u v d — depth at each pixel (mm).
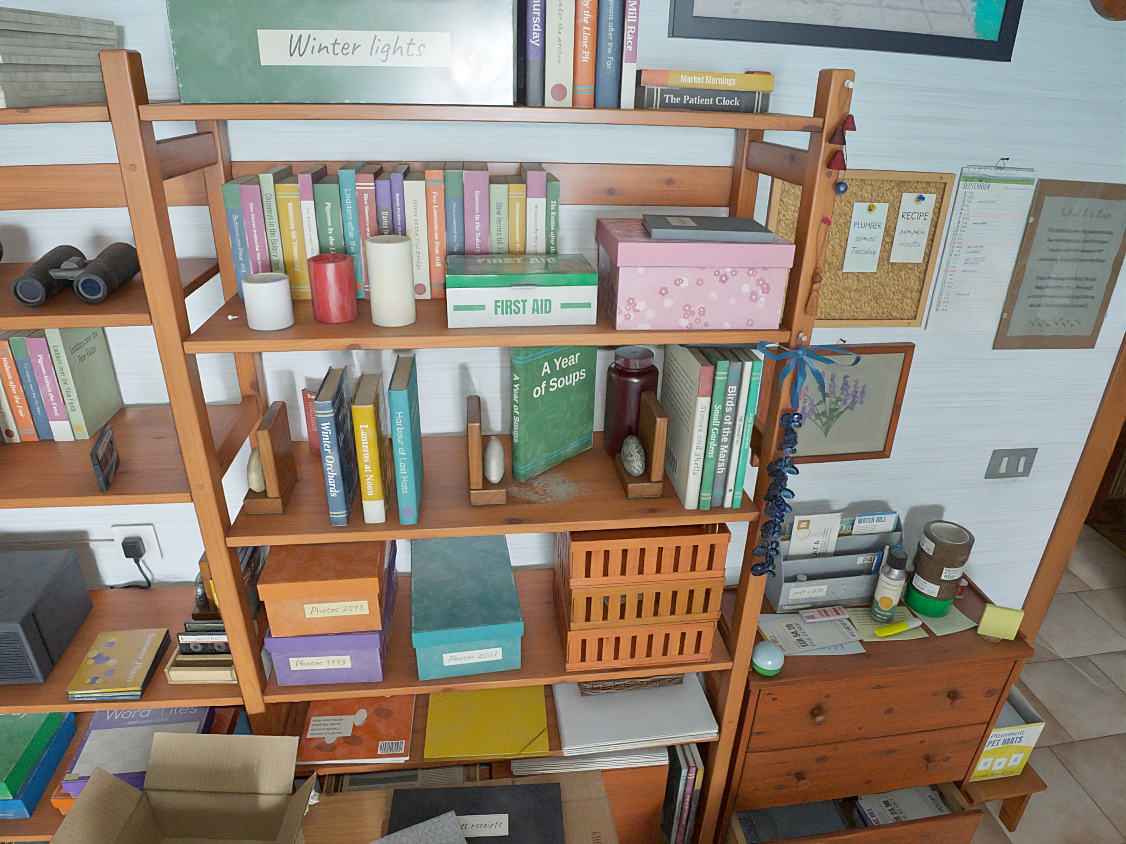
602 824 1200
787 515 1576
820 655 1430
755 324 1011
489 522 1097
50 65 840
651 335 987
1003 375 1494
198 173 1105
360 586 1126
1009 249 1360
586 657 1246
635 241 940
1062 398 1543
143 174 809
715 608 1235
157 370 1246
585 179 1192
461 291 958
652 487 1166
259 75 793
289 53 788
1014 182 1301
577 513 1128
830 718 1457
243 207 1011
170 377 918
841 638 1471
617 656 1286
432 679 1229
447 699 1418
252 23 769
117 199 1103
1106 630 2527
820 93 897
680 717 1371
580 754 1377
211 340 909
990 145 1270
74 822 982
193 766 1108
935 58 1190
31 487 992
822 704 1434
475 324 981
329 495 1051
